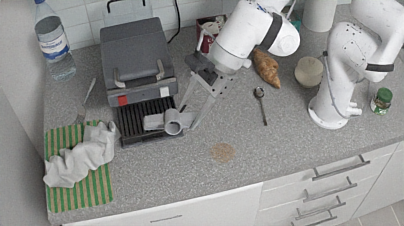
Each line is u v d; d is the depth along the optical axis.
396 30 0.804
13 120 1.452
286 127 1.115
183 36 1.358
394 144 1.218
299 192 1.278
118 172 1.030
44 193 1.665
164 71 0.891
